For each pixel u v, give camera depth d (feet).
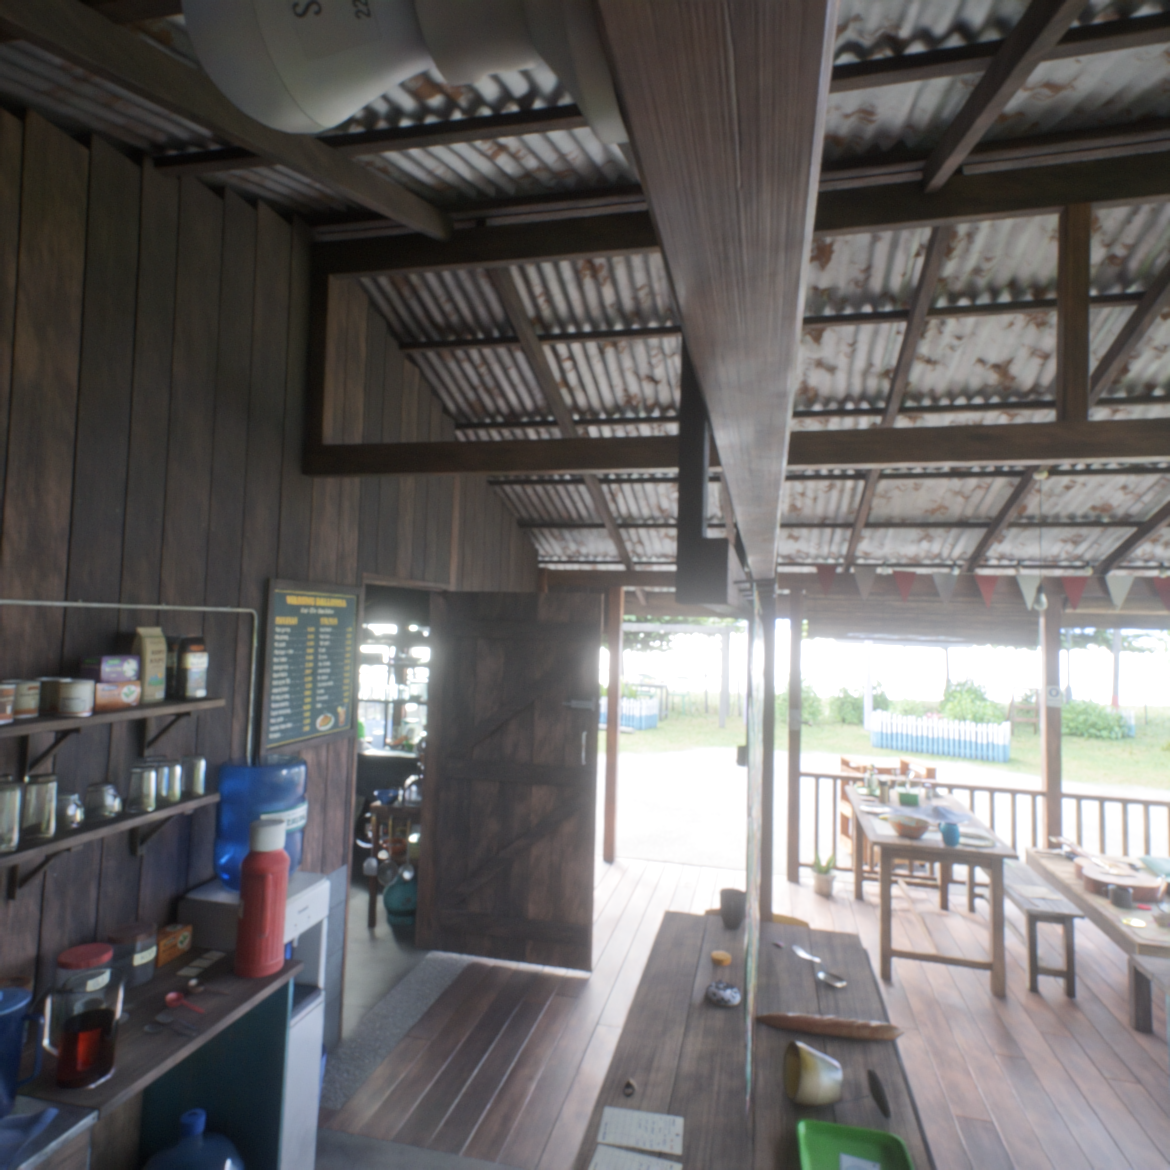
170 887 7.865
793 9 0.624
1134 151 8.050
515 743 13.782
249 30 0.778
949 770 34.415
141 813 6.732
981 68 5.891
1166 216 8.955
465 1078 10.242
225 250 8.486
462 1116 9.478
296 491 9.775
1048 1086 10.597
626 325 11.563
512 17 0.755
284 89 0.819
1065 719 48.416
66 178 6.630
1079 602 17.381
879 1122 4.847
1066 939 13.243
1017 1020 12.330
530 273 10.722
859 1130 4.664
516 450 9.198
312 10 0.774
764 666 8.271
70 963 6.237
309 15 0.776
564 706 13.607
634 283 10.697
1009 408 12.336
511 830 13.706
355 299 11.091
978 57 5.790
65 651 6.650
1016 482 14.861
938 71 5.925
